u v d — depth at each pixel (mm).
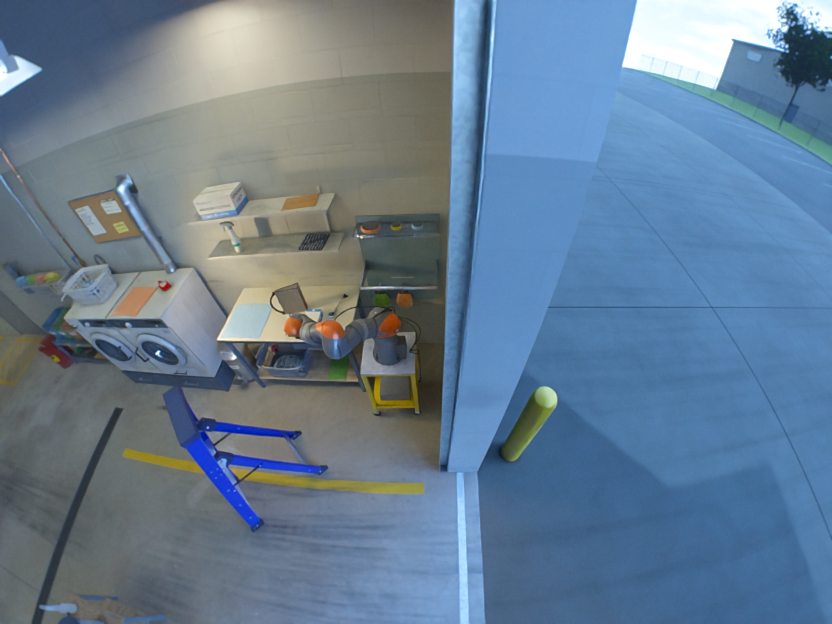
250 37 1294
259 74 1452
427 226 2262
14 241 2109
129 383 2975
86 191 1853
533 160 611
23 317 3122
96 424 2597
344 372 2910
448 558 2026
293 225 2258
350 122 1709
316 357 3036
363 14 1265
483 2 434
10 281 2547
